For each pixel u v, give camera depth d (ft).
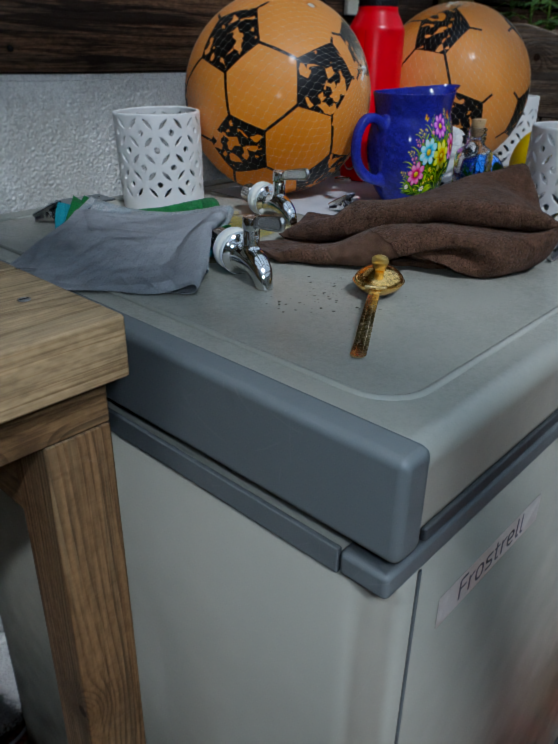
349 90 2.358
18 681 2.998
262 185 2.324
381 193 2.615
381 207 1.880
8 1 2.417
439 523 1.143
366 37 2.740
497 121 2.950
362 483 1.055
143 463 1.544
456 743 1.823
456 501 1.181
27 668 2.825
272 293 1.653
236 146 2.397
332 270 1.830
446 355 1.338
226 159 2.478
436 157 2.471
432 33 2.860
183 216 2.026
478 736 2.003
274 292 1.659
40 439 1.228
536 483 1.595
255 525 1.310
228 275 1.774
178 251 1.795
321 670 1.316
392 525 1.041
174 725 1.923
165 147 2.300
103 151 2.873
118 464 1.634
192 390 1.299
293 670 1.387
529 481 1.545
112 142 2.892
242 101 2.290
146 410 1.446
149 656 1.888
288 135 2.335
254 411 1.186
